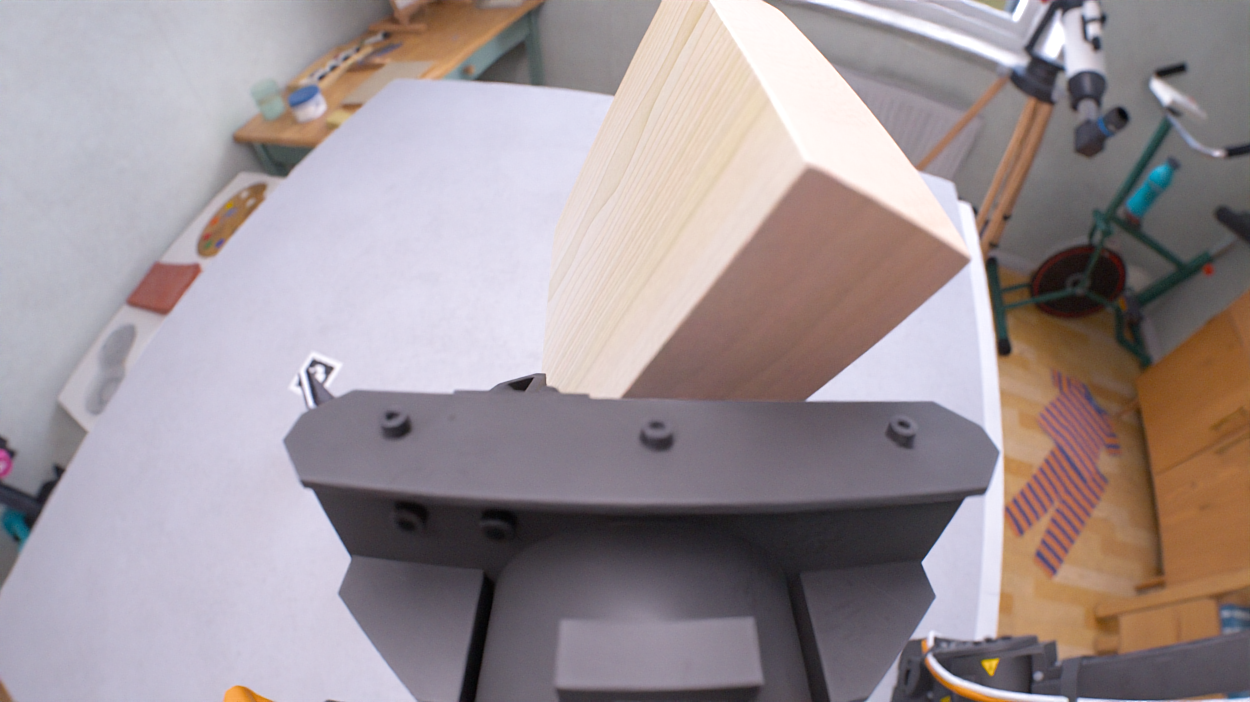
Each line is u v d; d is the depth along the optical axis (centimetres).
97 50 67.9
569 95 94.5
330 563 47.2
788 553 8.2
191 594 43.5
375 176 81.9
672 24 12.2
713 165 8.0
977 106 94.4
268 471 52.5
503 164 81.9
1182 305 143.1
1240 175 99.5
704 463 6.5
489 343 62.3
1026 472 135.1
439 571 8.3
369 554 8.3
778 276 7.2
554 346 16.6
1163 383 117.6
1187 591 77.4
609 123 16.6
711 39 9.3
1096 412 145.2
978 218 101.6
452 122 90.4
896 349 61.8
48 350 77.4
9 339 67.0
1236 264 114.5
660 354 8.8
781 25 11.8
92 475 50.2
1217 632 64.4
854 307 7.8
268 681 39.6
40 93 59.5
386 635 7.1
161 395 57.8
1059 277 145.6
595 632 5.5
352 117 94.8
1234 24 71.1
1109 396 149.2
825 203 6.1
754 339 8.5
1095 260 128.3
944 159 152.9
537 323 63.9
